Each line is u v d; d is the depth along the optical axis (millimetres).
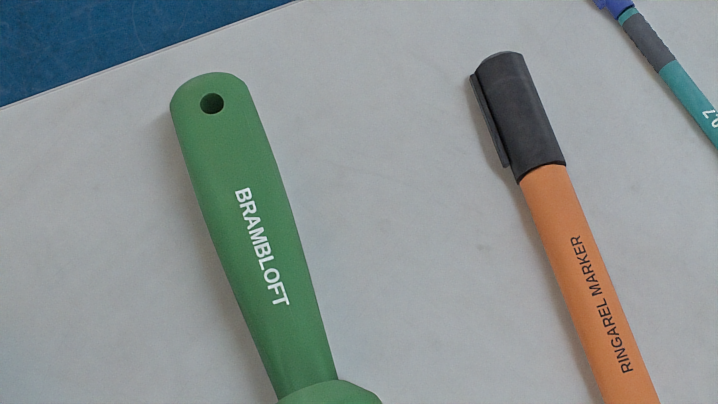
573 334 425
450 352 422
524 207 442
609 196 444
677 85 453
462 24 468
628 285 432
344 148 449
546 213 425
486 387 417
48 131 448
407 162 447
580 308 414
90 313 424
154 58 460
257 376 417
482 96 445
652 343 424
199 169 409
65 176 442
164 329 422
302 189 442
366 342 422
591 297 413
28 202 438
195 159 411
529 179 430
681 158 450
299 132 450
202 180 408
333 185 443
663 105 458
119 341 421
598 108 457
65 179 442
